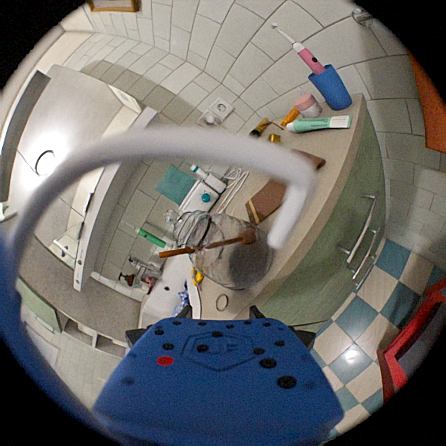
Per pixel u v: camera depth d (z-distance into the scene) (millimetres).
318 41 95
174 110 455
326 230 180
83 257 354
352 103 154
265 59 242
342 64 112
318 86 169
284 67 237
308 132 252
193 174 558
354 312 425
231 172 519
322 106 244
